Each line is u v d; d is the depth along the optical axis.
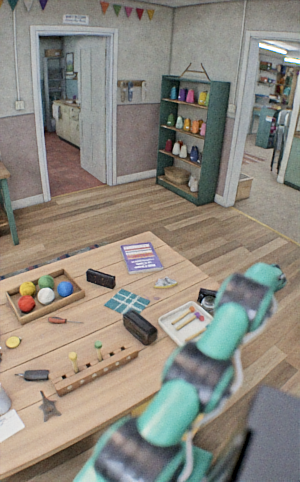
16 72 2.729
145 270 1.436
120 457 0.332
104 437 0.360
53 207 3.583
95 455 0.349
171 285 1.358
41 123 3.196
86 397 0.878
